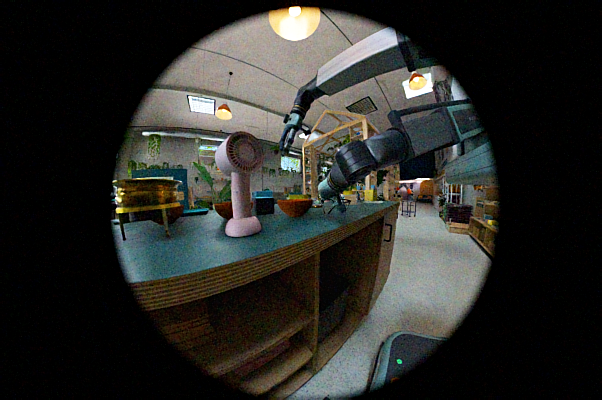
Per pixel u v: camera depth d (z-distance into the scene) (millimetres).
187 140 5420
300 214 361
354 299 699
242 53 2045
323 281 792
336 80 246
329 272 751
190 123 4627
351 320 626
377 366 286
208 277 97
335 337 524
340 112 2805
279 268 154
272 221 310
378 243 593
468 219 1941
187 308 166
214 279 101
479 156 143
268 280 411
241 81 3069
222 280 106
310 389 289
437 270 1006
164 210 155
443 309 542
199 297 89
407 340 325
